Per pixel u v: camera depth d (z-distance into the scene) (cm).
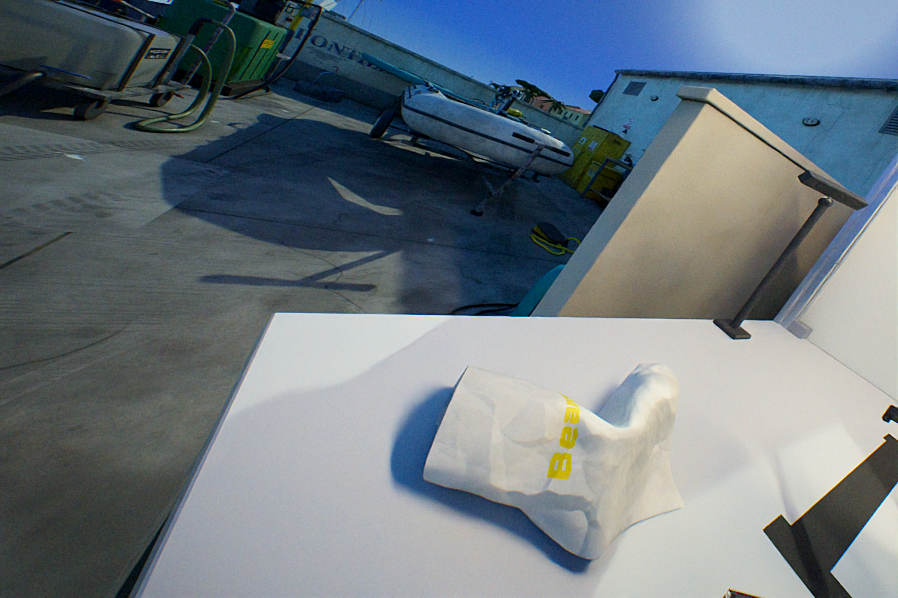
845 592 26.9
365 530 19.0
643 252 98.4
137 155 156.9
